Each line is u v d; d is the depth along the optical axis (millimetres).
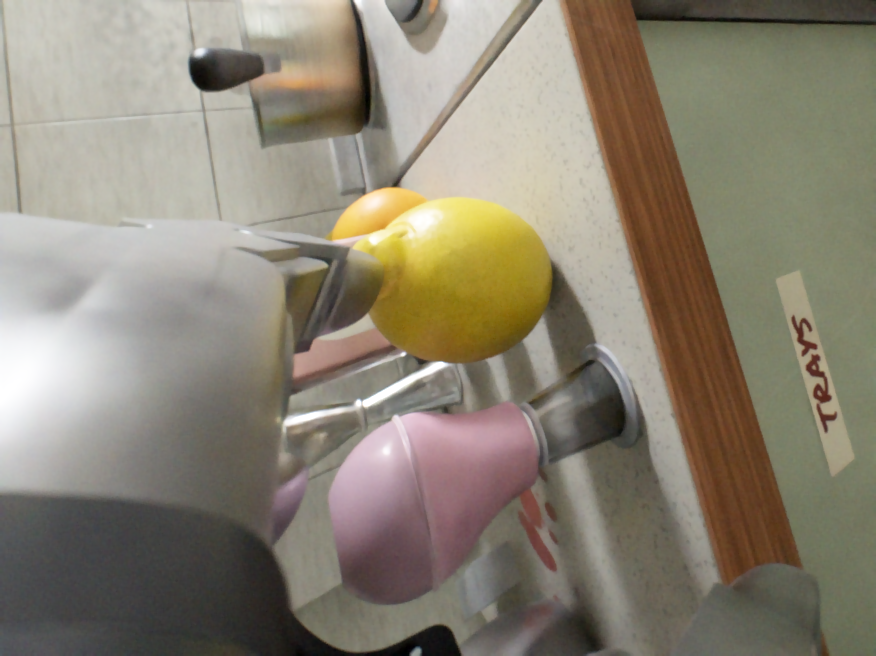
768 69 281
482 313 173
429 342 170
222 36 624
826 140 293
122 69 562
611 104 179
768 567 86
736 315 217
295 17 446
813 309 245
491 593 314
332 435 333
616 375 183
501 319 179
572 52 182
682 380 162
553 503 259
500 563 326
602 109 176
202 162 577
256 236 101
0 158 492
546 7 192
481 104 263
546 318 233
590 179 183
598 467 211
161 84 577
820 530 208
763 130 263
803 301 241
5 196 486
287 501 124
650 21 240
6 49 516
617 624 217
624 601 208
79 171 519
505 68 231
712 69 255
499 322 178
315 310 119
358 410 348
